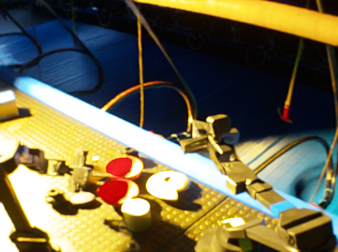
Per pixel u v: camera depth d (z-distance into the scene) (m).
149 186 1.236
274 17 0.718
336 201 2.321
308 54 3.819
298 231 0.664
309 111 3.288
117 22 5.459
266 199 0.784
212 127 0.922
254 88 3.643
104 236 1.091
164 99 3.464
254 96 3.504
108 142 1.502
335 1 3.682
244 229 0.905
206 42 4.622
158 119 3.187
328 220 0.681
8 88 1.922
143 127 3.068
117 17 5.092
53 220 1.141
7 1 6.534
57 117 1.665
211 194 1.249
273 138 2.928
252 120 3.150
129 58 4.282
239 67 4.058
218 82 3.745
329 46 0.998
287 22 0.705
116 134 1.519
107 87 3.679
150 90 3.607
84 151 1.139
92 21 5.818
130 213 1.056
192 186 1.284
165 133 2.998
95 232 1.104
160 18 4.887
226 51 4.501
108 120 1.561
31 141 1.507
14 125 1.609
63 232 1.099
